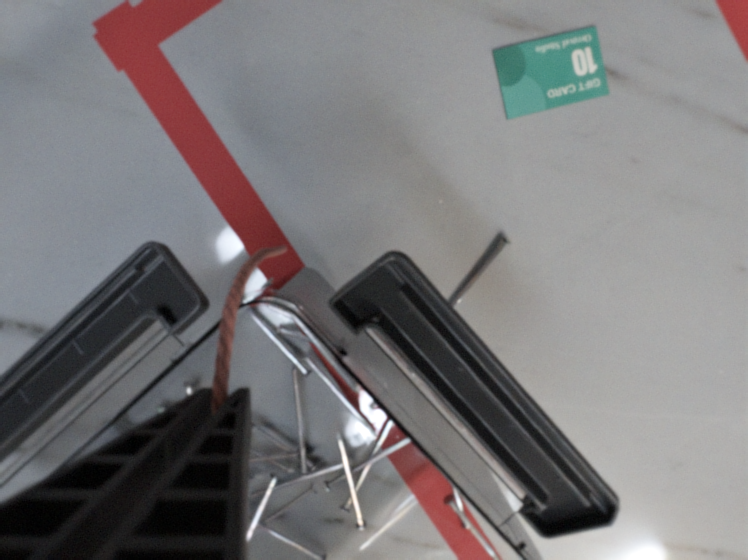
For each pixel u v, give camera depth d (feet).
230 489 0.297
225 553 0.237
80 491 0.294
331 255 1.251
